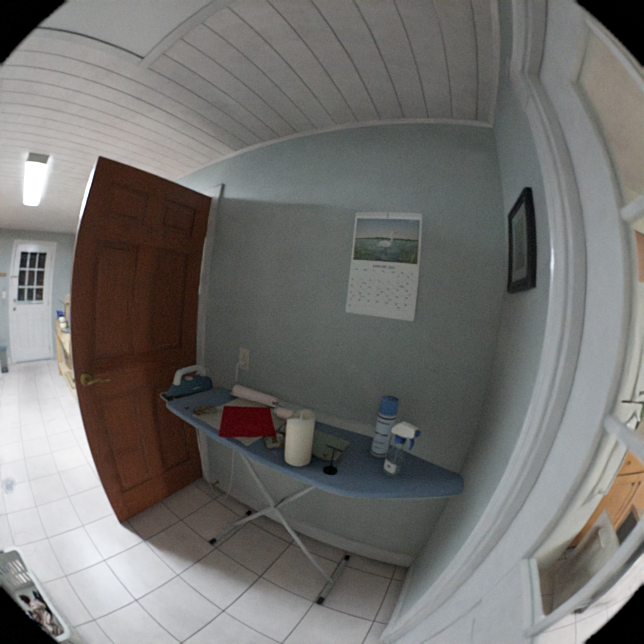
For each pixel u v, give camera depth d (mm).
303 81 704
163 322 1246
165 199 1099
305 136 1110
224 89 720
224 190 1363
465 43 339
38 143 537
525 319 533
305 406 1174
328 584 830
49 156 725
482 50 338
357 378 1058
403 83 640
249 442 830
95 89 432
